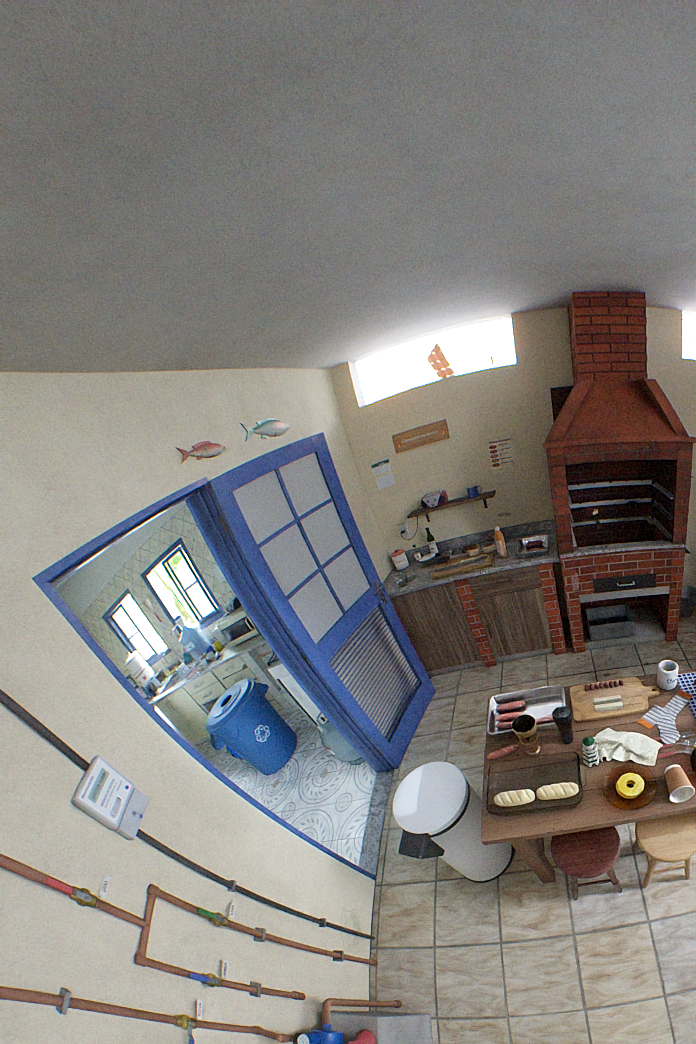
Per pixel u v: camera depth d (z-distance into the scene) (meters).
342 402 1.239
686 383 1.661
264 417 0.703
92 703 0.293
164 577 2.302
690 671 1.596
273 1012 0.768
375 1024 0.974
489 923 1.663
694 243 0.390
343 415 1.323
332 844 1.914
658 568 2.368
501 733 1.370
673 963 1.528
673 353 1.460
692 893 1.732
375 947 1.554
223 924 0.677
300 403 0.901
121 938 0.284
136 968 0.297
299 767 2.308
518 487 2.184
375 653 2.147
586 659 2.844
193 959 0.521
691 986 1.457
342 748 2.069
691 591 3.128
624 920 1.666
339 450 1.428
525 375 1.496
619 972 1.514
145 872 0.439
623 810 1.195
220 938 0.670
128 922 0.326
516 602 2.422
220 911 0.711
